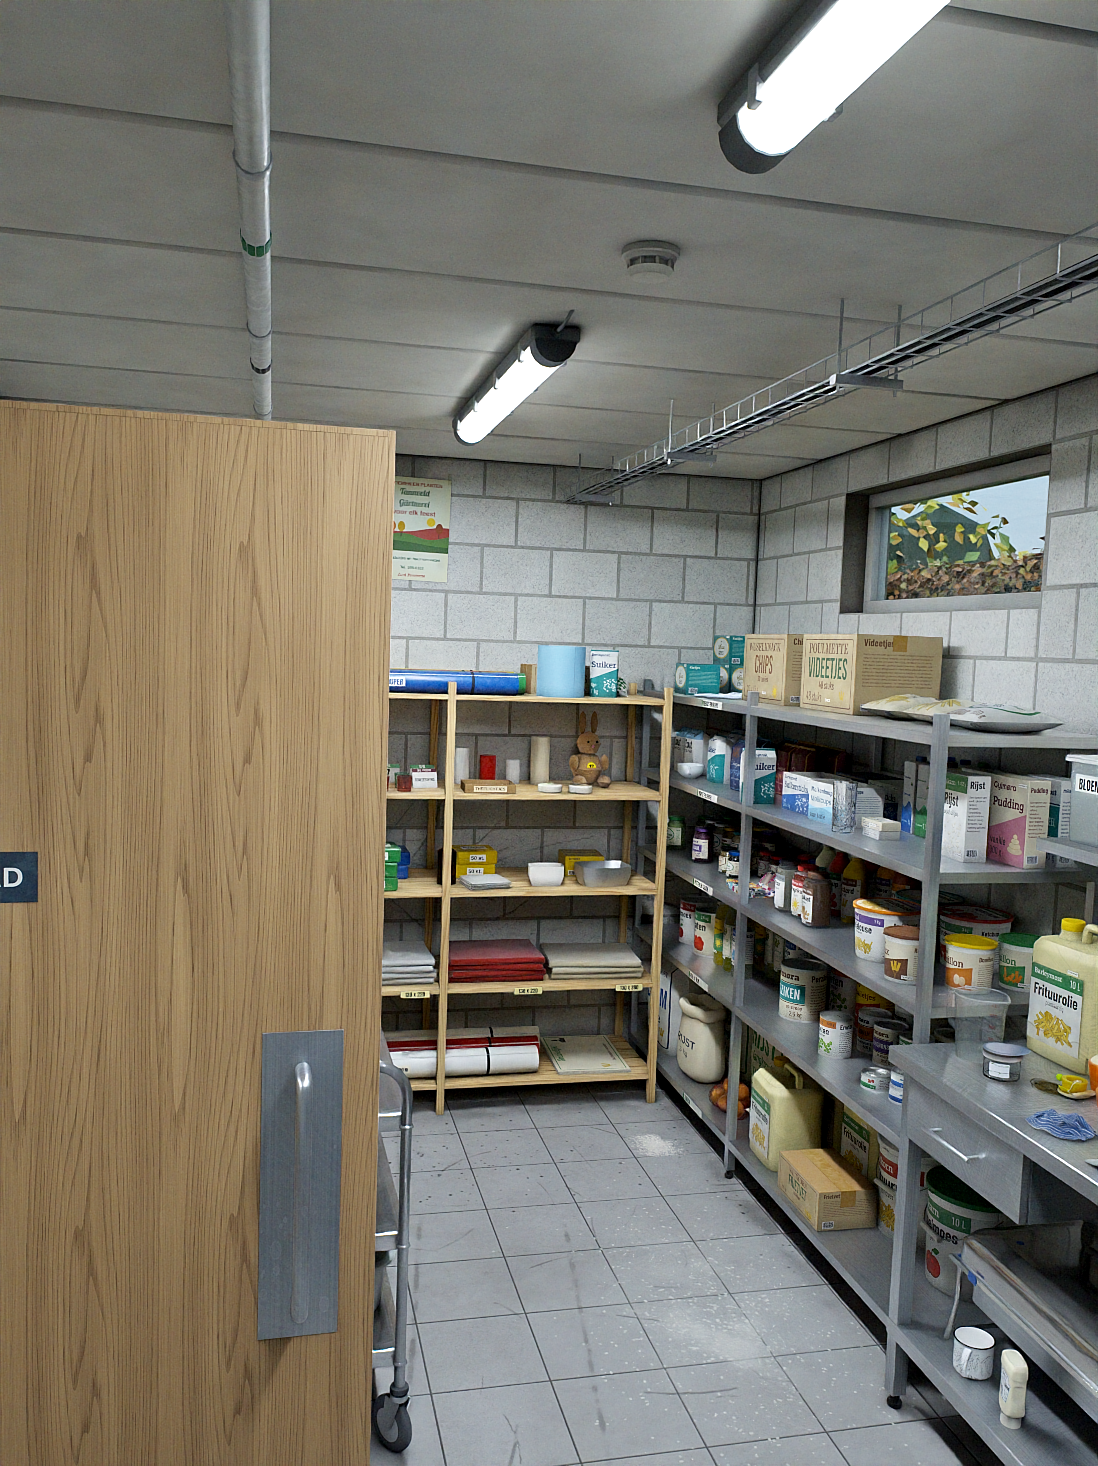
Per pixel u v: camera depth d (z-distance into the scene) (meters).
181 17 1.456
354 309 2.720
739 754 4.388
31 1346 1.423
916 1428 2.816
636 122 1.702
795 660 4.062
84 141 1.836
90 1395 1.446
